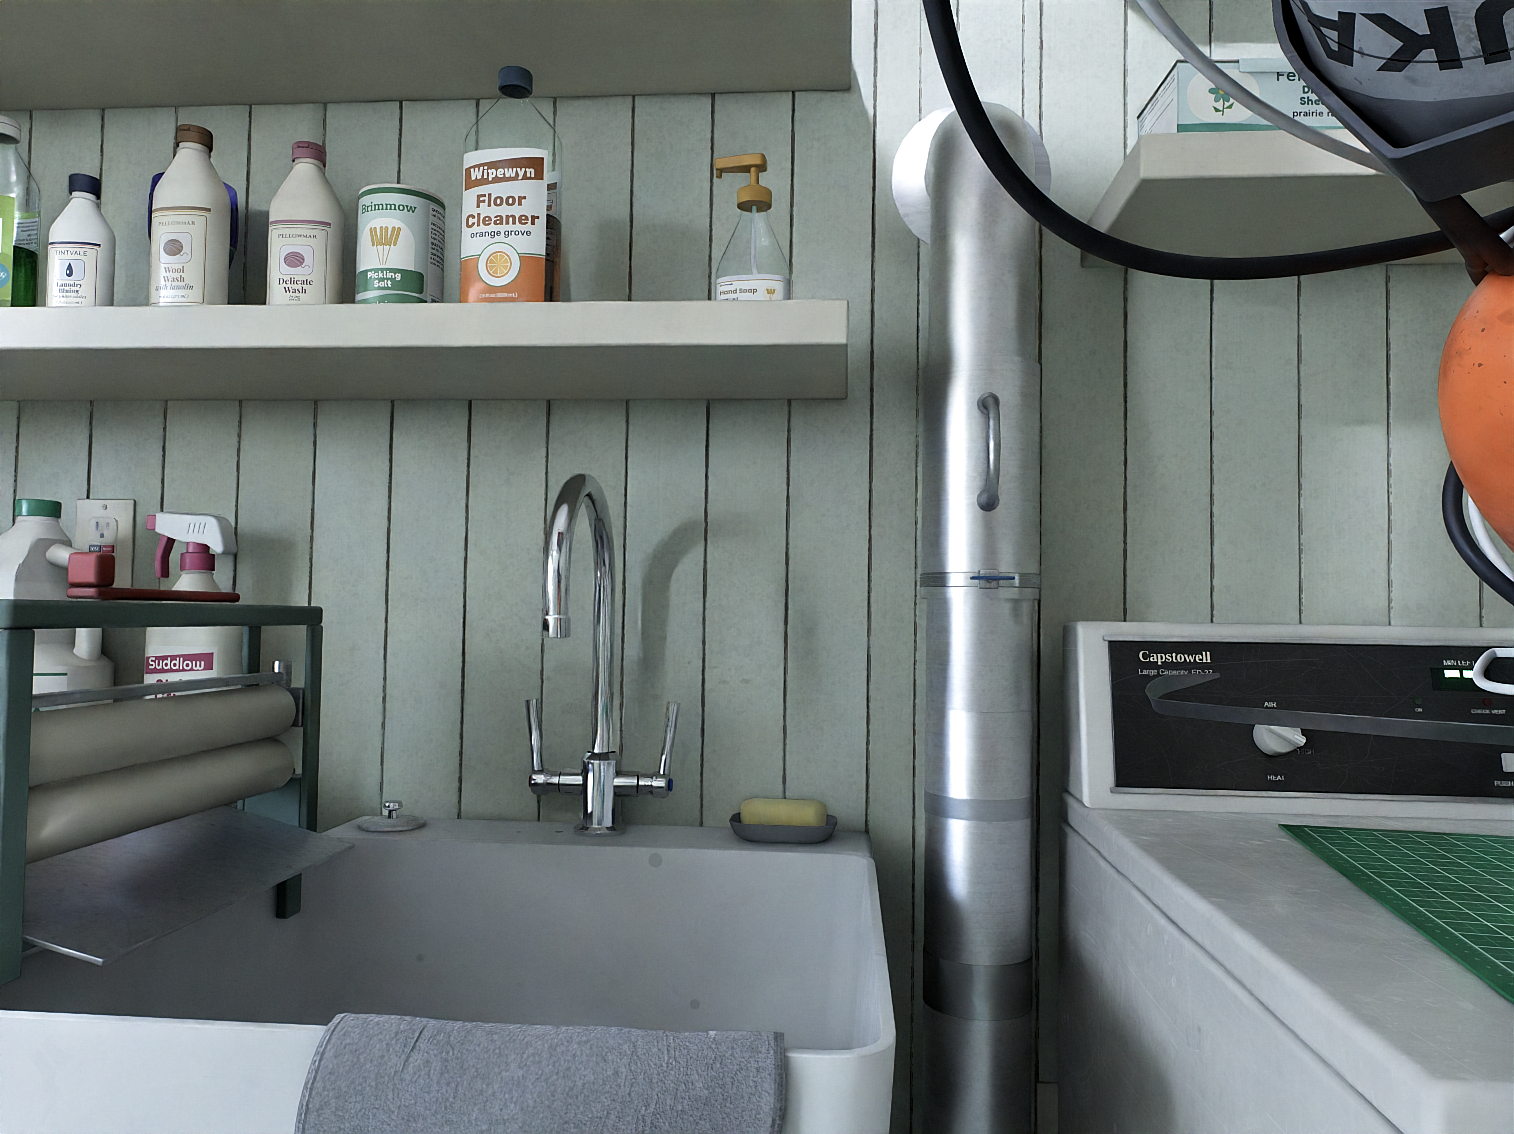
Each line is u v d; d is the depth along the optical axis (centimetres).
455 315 96.6
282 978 100.7
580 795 111.7
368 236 106.0
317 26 107.4
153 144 125.5
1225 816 95.8
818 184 118.8
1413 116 27.0
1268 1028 55.4
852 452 117.3
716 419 118.7
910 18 118.8
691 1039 56.5
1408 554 112.1
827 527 117.2
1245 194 95.2
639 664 118.3
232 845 90.6
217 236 108.1
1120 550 114.6
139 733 77.9
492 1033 57.1
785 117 119.5
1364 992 50.3
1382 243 36.1
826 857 103.9
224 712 88.8
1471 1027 46.1
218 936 91.0
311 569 122.2
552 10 103.9
